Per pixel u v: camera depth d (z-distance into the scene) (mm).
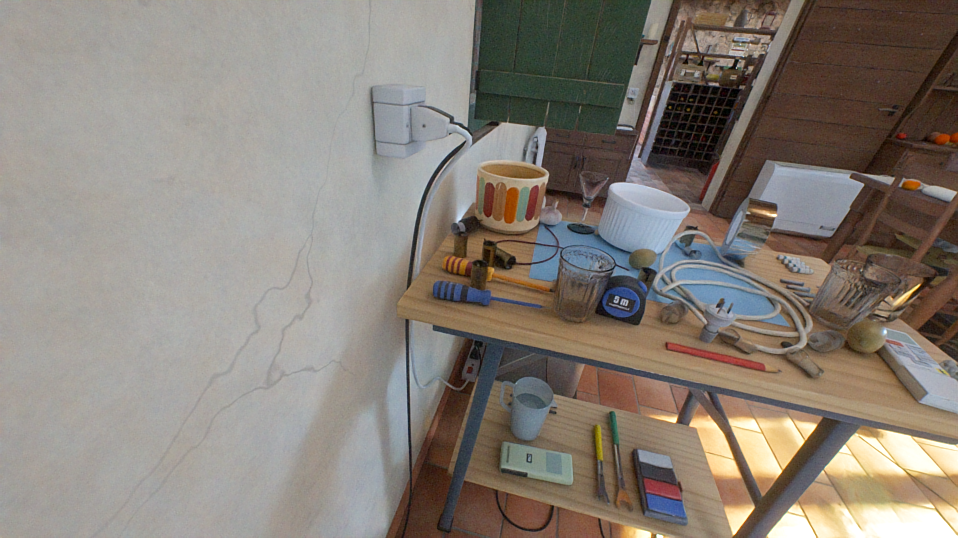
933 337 1773
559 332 516
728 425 857
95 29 177
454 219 968
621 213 733
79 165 181
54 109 168
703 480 941
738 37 6120
